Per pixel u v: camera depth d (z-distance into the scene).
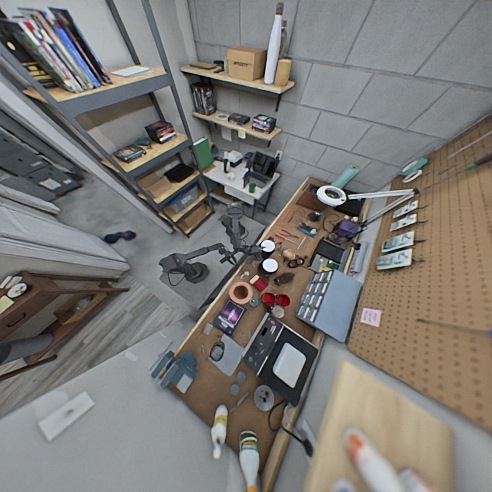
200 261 1.086
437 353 0.329
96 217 2.138
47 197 2.229
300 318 0.713
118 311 1.528
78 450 0.347
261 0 0.716
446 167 0.655
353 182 1.211
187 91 1.143
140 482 0.357
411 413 0.275
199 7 0.848
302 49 0.775
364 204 1.192
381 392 0.289
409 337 0.392
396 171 0.996
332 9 0.639
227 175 1.429
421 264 0.484
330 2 0.628
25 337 1.221
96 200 2.307
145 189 1.250
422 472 0.241
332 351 0.603
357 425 0.266
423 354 0.348
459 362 0.295
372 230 0.894
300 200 1.135
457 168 0.598
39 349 1.174
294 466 0.461
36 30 0.458
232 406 0.604
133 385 0.556
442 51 0.589
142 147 1.016
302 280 0.877
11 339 1.139
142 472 0.373
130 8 0.709
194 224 1.957
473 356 0.285
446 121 0.723
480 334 0.294
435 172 0.697
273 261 0.753
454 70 0.608
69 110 0.572
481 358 0.276
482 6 0.494
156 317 1.509
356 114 0.870
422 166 0.818
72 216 2.137
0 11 0.453
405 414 0.274
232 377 0.649
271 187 1.712
